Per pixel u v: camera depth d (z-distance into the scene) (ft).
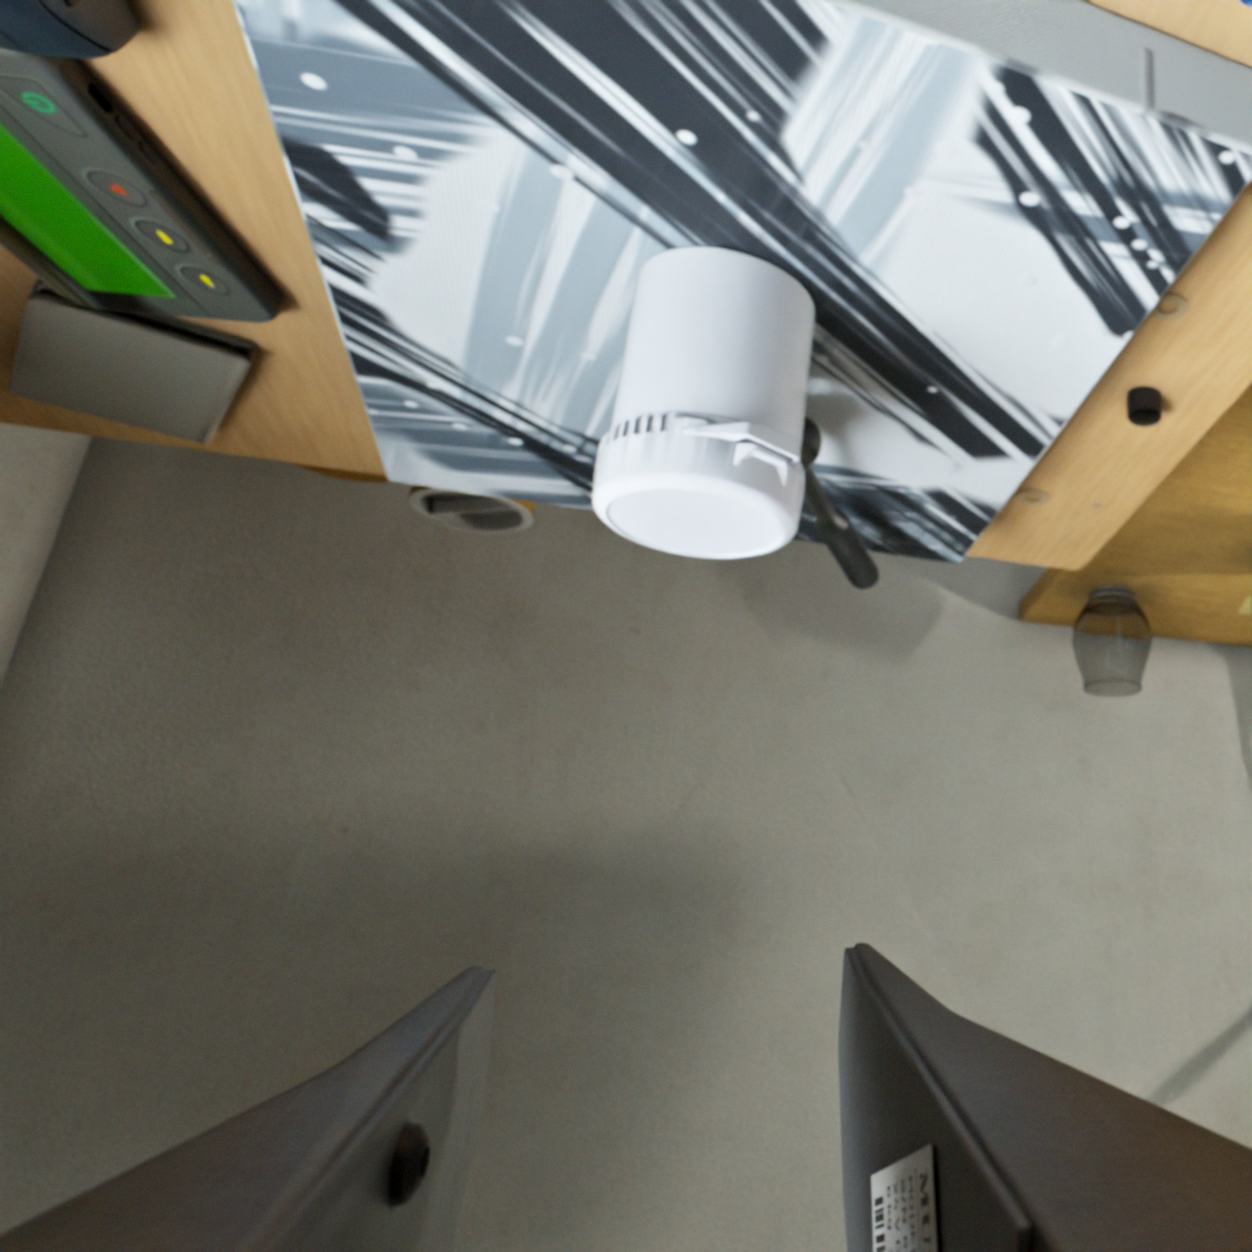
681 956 3.528
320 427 1.992
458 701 3.499
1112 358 1.672
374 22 1.080
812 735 3.933
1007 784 4.182
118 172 1.365
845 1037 0.420
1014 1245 0.240
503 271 1.426
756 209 1.343
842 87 1.179
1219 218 1.396
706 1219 3.325
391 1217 0.285
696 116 1.206
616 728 3.668
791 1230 3.408
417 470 1.887
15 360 1.707
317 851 3.219
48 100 1.261
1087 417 2.083
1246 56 1.329
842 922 3.768
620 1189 3.259
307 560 3.451
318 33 1.088
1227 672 4.774
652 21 1.093
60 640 3.129
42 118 1.284
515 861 3.421
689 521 1.371
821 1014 3.646
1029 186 1.328
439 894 3.310
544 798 3.511
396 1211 0.289
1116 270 1.481
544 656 3.648
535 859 3.445
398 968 3.209
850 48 1.133
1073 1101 0.301
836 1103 3.577
